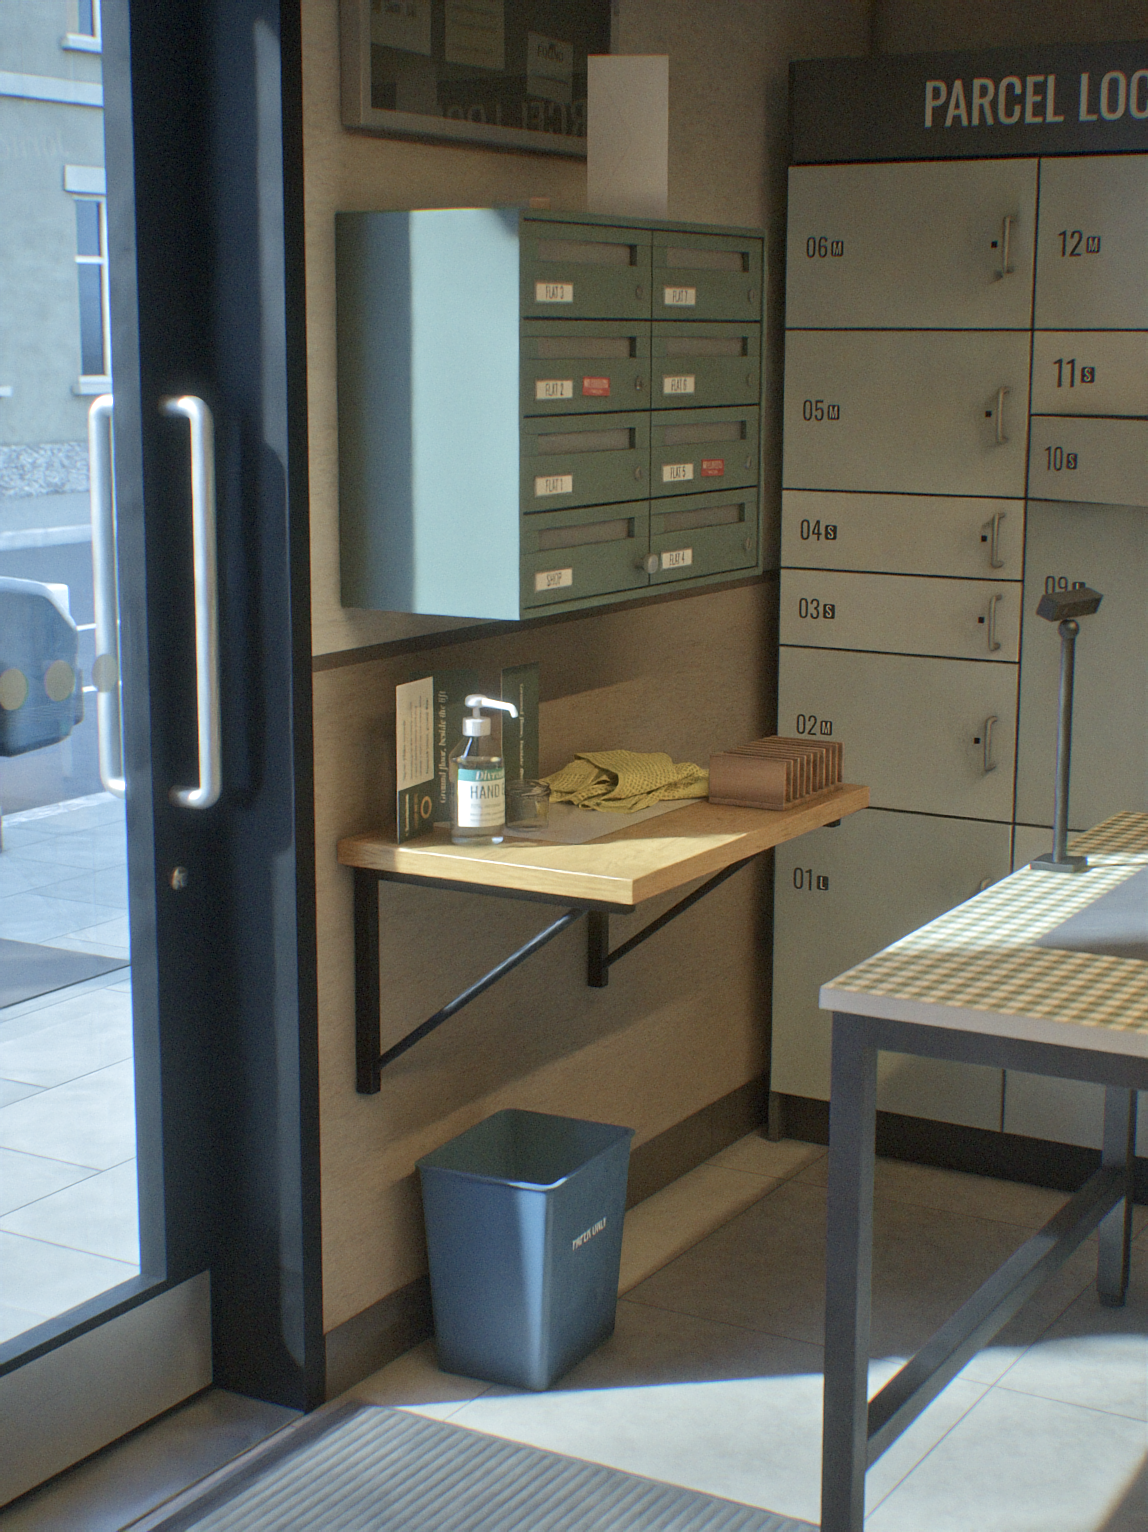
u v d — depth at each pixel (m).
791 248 4.020
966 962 2.666
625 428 3.202
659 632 3.895
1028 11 4.239
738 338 3.465
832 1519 2.672
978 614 3.952
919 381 3.940
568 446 3.078
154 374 2.982
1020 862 3.985
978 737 3.986
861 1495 2.679
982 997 2.525
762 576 4.208
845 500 4.041
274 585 3.035
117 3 2.887
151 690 3.035
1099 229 3.751
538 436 3.012
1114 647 3.845
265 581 3.041
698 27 3.813
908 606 4.013
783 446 4.085
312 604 3.070
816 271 4.003
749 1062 4.355
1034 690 3.925
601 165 3.260
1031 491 3.871
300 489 3.021
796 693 4.145
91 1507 2.964
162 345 2.990
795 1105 4.330
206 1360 3.268
